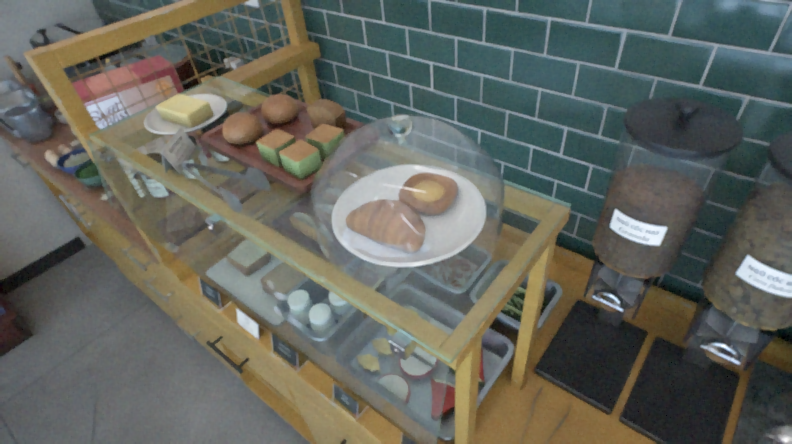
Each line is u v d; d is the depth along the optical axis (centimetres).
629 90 90.8
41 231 251.3
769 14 71.0
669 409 90.7
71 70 196.8
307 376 102.5
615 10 84.1
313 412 115.8
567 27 91.2
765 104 78.1
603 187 107.2
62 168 163.5
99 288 247.2
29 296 246.6
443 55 114.0
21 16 210.9
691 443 85.7
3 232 237.4
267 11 147.2
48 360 215.1
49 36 195.8
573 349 102.0
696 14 76.8
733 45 76.1
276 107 88.0
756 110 79.4
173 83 135.9
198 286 125.1
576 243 122.3
